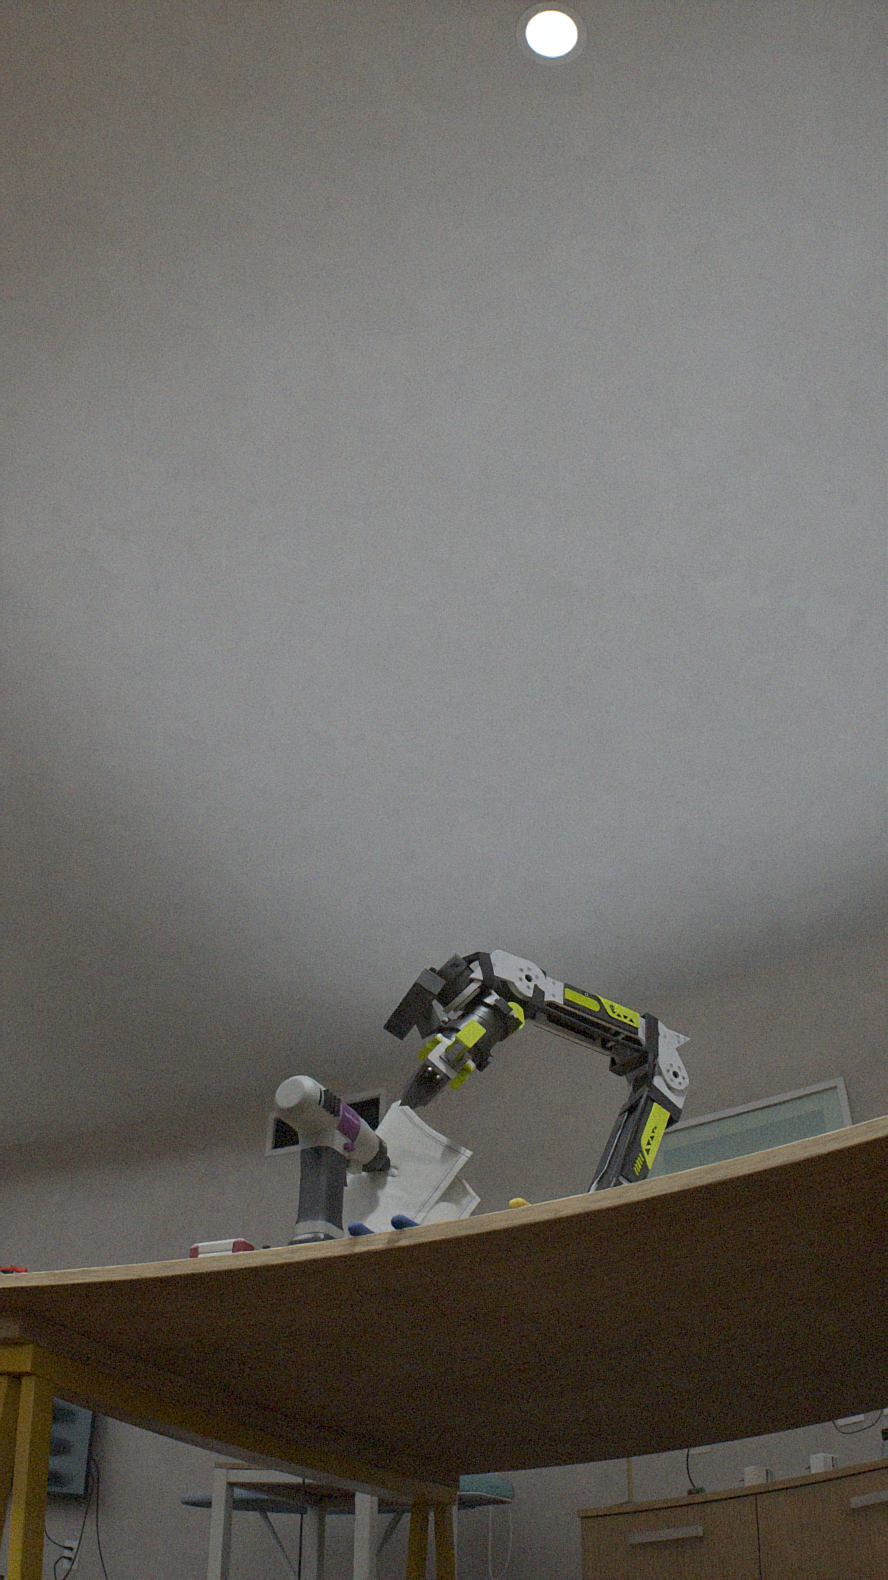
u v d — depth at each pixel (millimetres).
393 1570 2773
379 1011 3819
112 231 2001
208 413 2289
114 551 2533
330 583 2594
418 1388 1323
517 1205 928
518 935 3505
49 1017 3928
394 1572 2767
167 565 2560
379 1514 2926
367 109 1841
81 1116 4480
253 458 2366
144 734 2933
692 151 1875
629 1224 899
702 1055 3524
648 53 1746
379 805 3104
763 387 2217
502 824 3150
